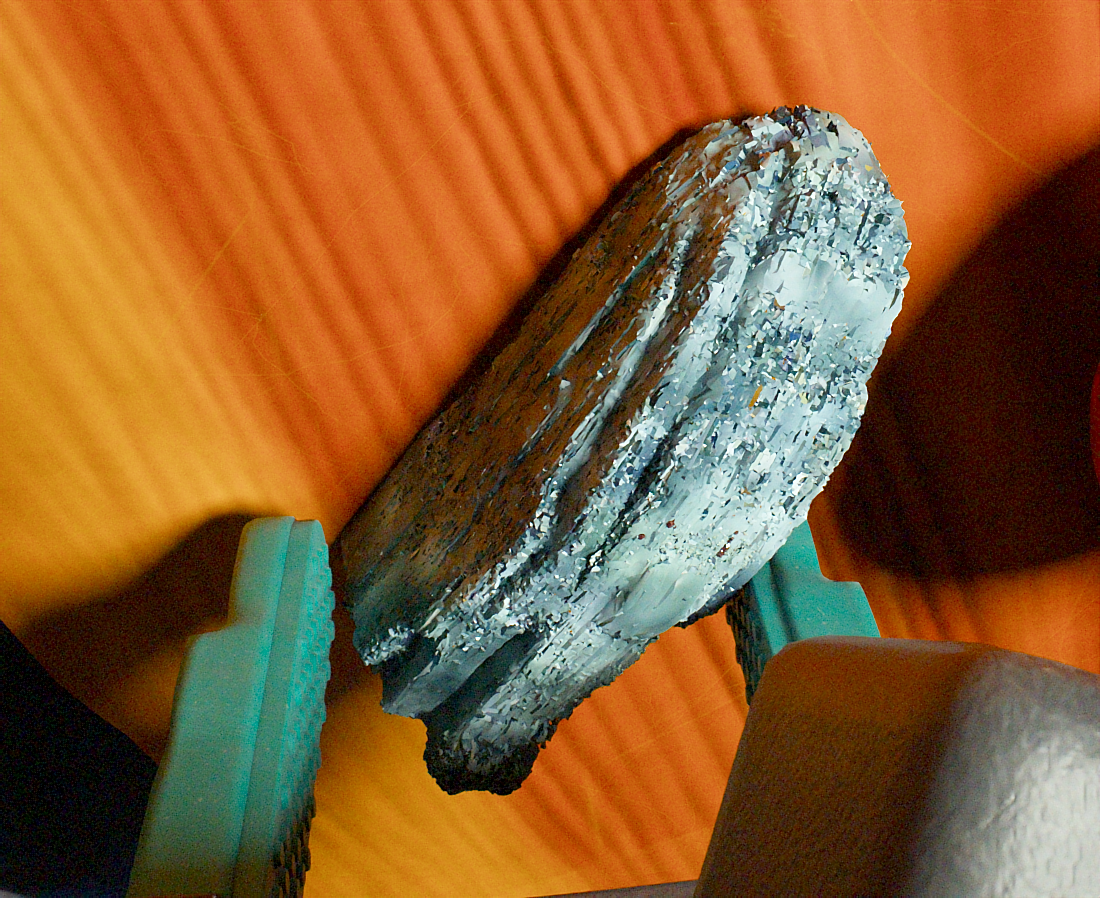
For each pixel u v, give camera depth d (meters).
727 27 0.182
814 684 0.058
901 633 0.273
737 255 0.171
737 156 0.177
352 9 0.167
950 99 0.197
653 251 0.178
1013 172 0.208
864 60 0.190
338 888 0.284
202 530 0.212
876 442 0.237
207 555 0.216
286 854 0.154
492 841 0.285
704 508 0.175
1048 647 0.290
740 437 0.174
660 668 0.261
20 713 0.228
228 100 0.170
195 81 0.168
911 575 0.262
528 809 0.281
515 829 0.284
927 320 0.222
